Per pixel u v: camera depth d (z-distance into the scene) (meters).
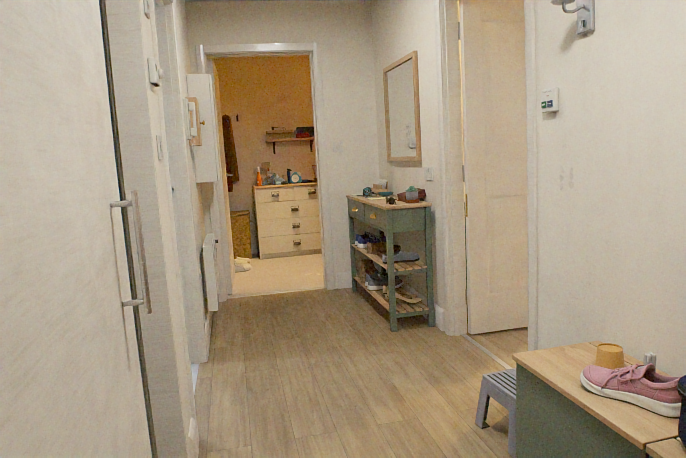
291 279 4.919
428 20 3.106
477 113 2.982
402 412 2.283
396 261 3.459
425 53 3.200
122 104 1.641
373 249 3.837
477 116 2.984
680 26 1.389
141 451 0.849
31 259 0.469
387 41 3.907
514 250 3.144
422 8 3.180
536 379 1.628
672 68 1.430
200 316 2.959
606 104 1.704
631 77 1.584
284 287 4.631
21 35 0.485
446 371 2.679
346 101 4.302
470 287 3.113
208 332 3.264
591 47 1.748
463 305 3.177
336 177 4.365
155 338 1.755
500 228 3.106
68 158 0.604
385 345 3.096
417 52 3.329
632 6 1.550
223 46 4.032
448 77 2.962
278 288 4.608
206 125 3.533
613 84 1.663
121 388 0.759
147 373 1.765
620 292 1.716
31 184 0.484
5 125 0.435
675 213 1.467
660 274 1.540
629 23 1.569
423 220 3.274
